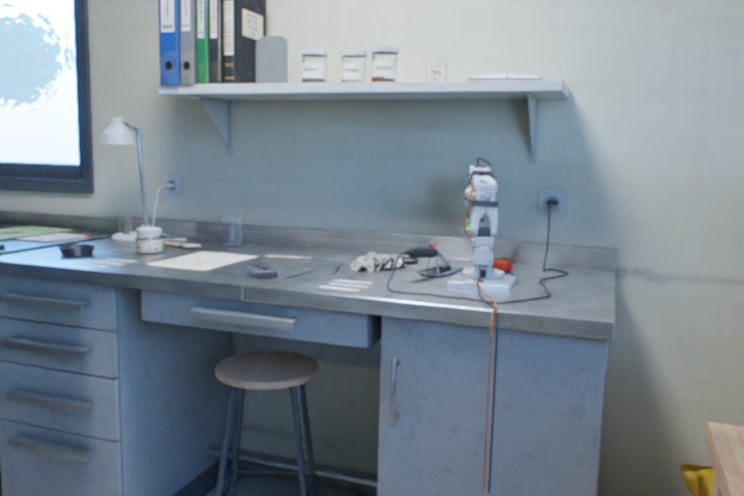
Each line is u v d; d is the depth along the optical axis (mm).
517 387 1544
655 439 2117
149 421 2105
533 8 2083
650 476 2136
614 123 2044
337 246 2381
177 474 2267
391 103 2274
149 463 2120
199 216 2588
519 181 2162
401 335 1625
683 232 2016
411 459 1656
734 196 1959
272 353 2097
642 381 2109
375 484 2222
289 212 2455
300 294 1682
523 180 2157
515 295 1686
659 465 2122
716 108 1947
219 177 2536
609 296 1699
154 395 2120
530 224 2167
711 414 2052
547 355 1512
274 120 2430
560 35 2066
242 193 2511
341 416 2485
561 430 1522
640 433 2130
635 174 2042
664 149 2006
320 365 2489
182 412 2270
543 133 2118
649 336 2085
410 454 1656
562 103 2088
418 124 2251
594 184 2085
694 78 1956
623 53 2012
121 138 2389
